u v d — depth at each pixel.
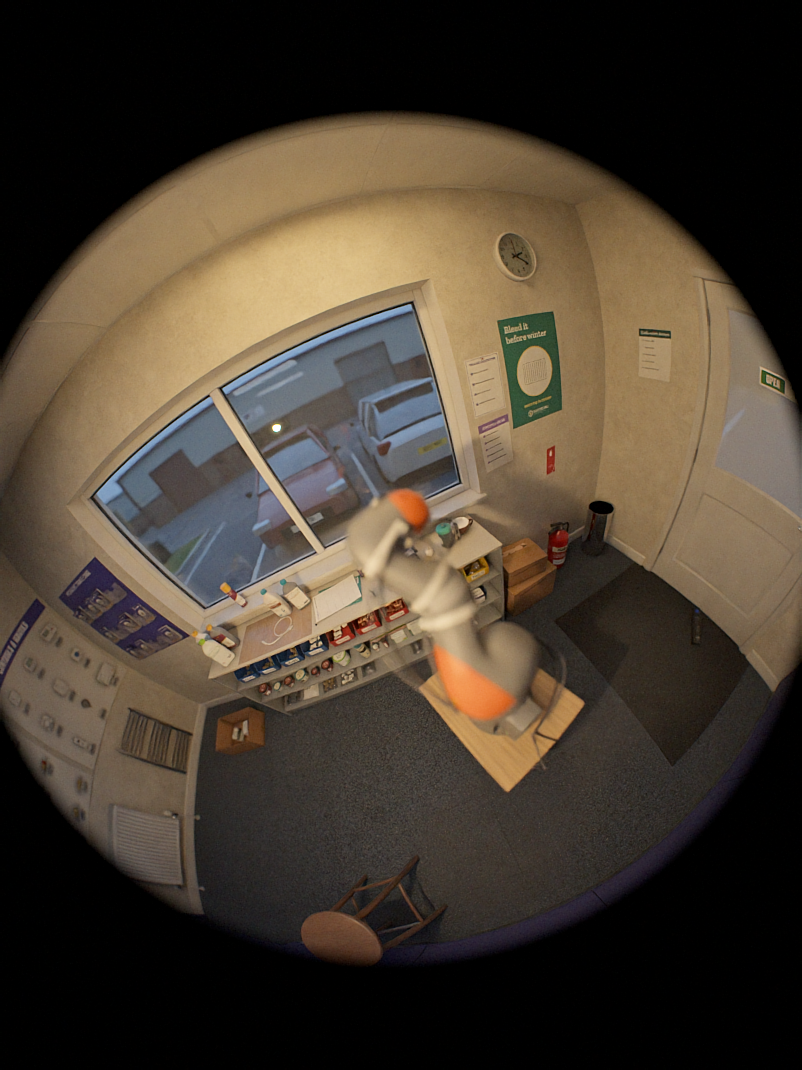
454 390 1.126
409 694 1.577
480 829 0.820
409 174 0.391
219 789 1.294
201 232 0.360
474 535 1.329
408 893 0.610
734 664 0.671
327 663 1.516
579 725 1.030
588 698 1.113
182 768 1.310
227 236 0.451
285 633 1.274
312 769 1.339
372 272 0.703
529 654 0.439
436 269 0.735
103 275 0.234
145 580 1.167
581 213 0.519
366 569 0.495
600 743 0.903
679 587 1.211
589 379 1.177
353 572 1.473
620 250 0.538
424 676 1.642
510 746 0.587
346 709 1.634
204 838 0.934
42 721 0.471
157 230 0.234
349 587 1.370
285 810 1.130
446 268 0.737
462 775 1.082
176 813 0.956
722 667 0.725
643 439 1.148
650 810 0.480
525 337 0.972
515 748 0.577
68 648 0.958
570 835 0.614
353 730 1.495
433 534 1.470
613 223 0.428
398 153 0.265
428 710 1.449
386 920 0.471
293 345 0.879
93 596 0.983
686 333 0.547
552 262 0.746
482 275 0.772
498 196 0.518
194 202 0.215
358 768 1.281
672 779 0.526
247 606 1.439
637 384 1.003
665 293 0.507
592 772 0.813
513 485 1.475
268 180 0.267
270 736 1.610
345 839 0.934
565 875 0.442
